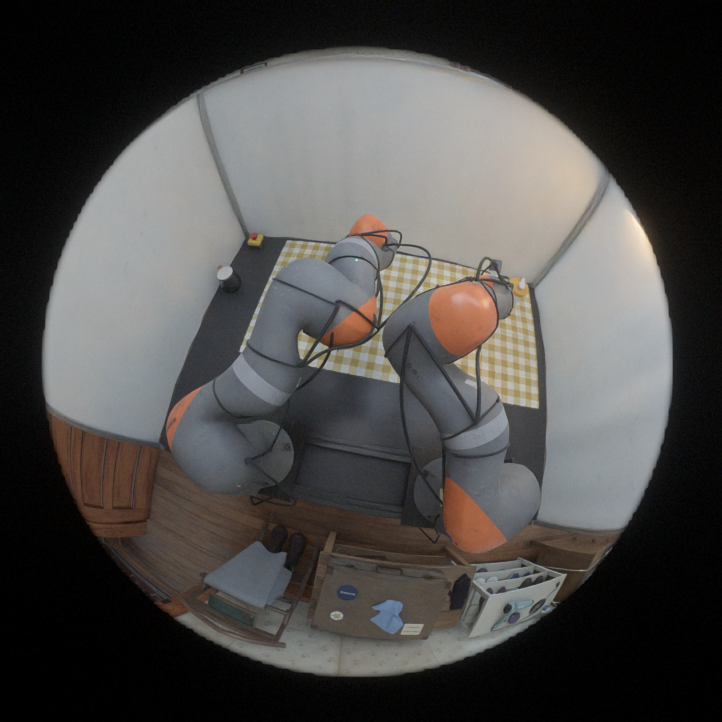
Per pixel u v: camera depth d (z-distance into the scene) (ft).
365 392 3.250
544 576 3.083
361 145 2.484
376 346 3.476
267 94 1.778
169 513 4.807
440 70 1.230
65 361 1.296
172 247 2.604
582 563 2.371
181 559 4.344
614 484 1.472
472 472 1.363
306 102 1.937
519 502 1.325
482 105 1.565
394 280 3.884
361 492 2.809
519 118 1.504
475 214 3.072
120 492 3.754
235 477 1.559
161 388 2.954
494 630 2.222
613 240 1.797
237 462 1.571
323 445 2.883
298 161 2.793
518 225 2.974
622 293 1.789
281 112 2.071
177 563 4.272
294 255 4.080
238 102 1.822
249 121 2.167
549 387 3.184
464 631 2.534
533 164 2.030
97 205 1.141
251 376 1.486
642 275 1.350
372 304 1.759
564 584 2.439
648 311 1.320
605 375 2.059
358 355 3.428
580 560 2.512
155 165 1.715
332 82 1.657
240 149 2.594
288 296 1.454
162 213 2.213
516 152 1.985
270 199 3.483
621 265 1.738
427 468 2.687
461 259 3.943
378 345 3.481
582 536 3.748
